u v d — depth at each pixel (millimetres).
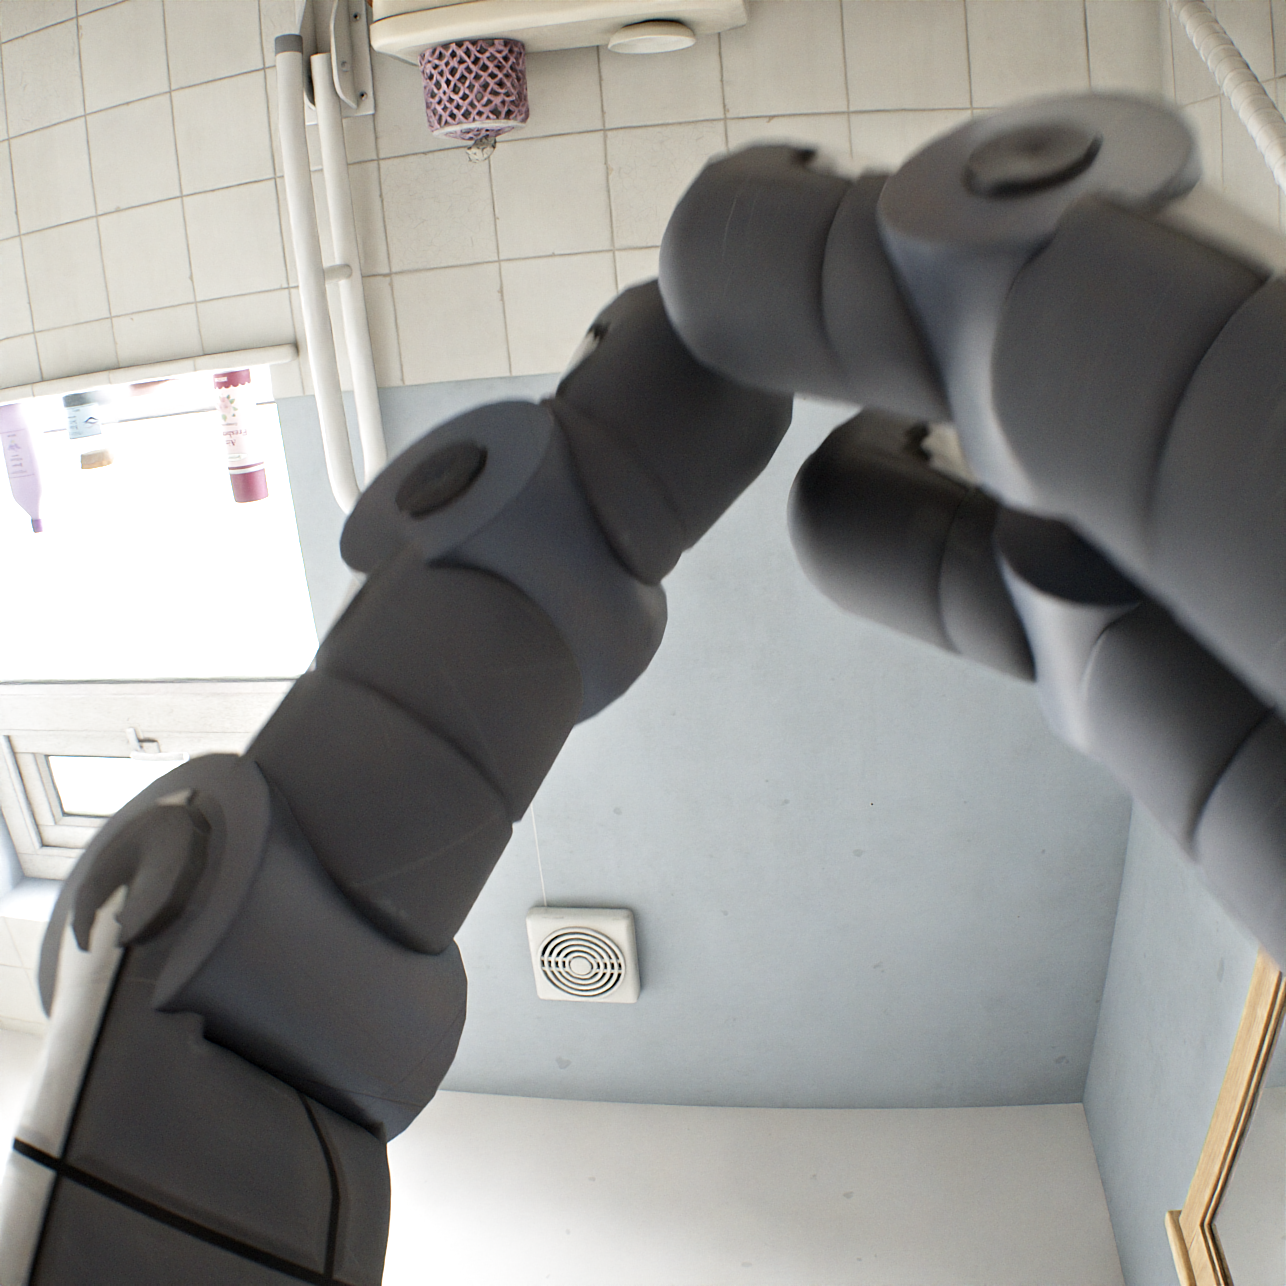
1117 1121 1455
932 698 1453
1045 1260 1388
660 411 75
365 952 60
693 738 1527
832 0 1141
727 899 1620
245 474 1499
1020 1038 1644
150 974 52
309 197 1164
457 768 64
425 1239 1539
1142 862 1412
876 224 52
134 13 1244
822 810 1540
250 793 59
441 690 65
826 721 1488
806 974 1652
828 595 81
